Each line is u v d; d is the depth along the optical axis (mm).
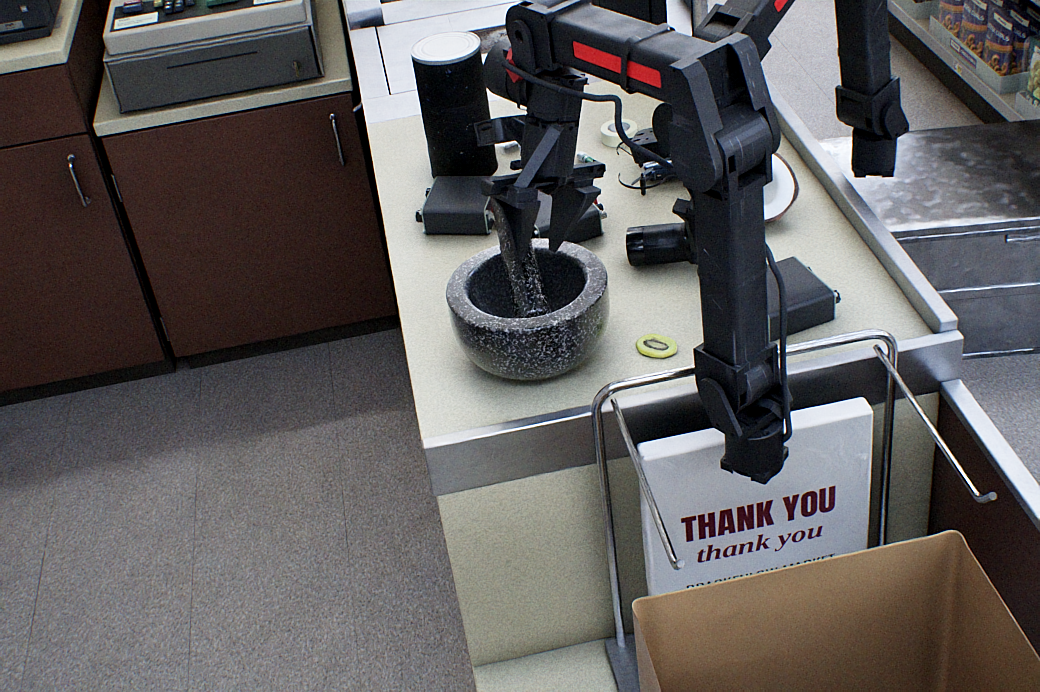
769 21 1517
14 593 2575
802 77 3987
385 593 2465
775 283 1572
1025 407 2683
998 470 1414
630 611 1658
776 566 1566
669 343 1559
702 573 1551
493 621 1624
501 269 1589
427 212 1805
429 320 1663
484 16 2437
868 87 1715
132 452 2888
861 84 1720
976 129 2922
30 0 2556
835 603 1226
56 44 2568
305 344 3133
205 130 2698
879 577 1217
